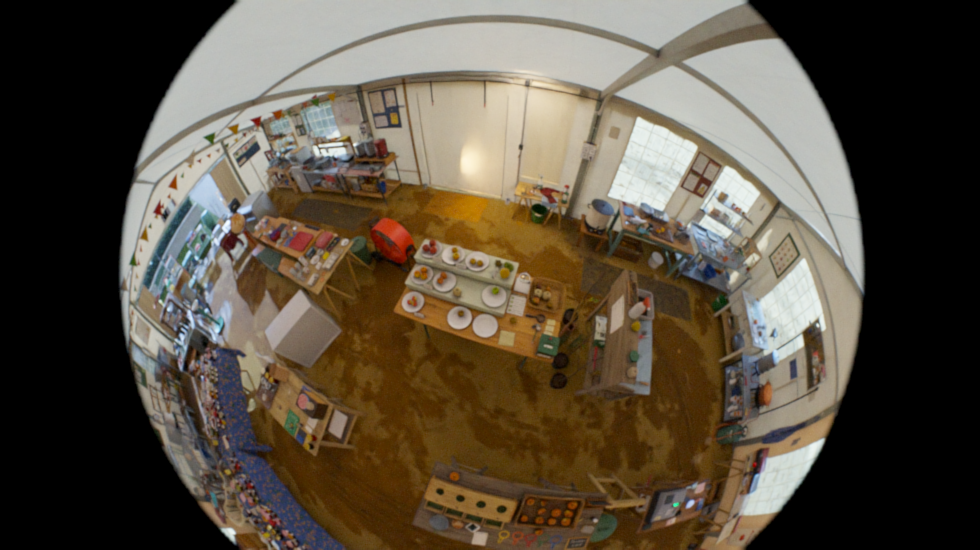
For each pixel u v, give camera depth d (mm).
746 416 1344
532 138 3055
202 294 2665
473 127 3174
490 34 1008
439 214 3963
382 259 3309
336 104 3085
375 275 3224
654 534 1023
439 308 2146
